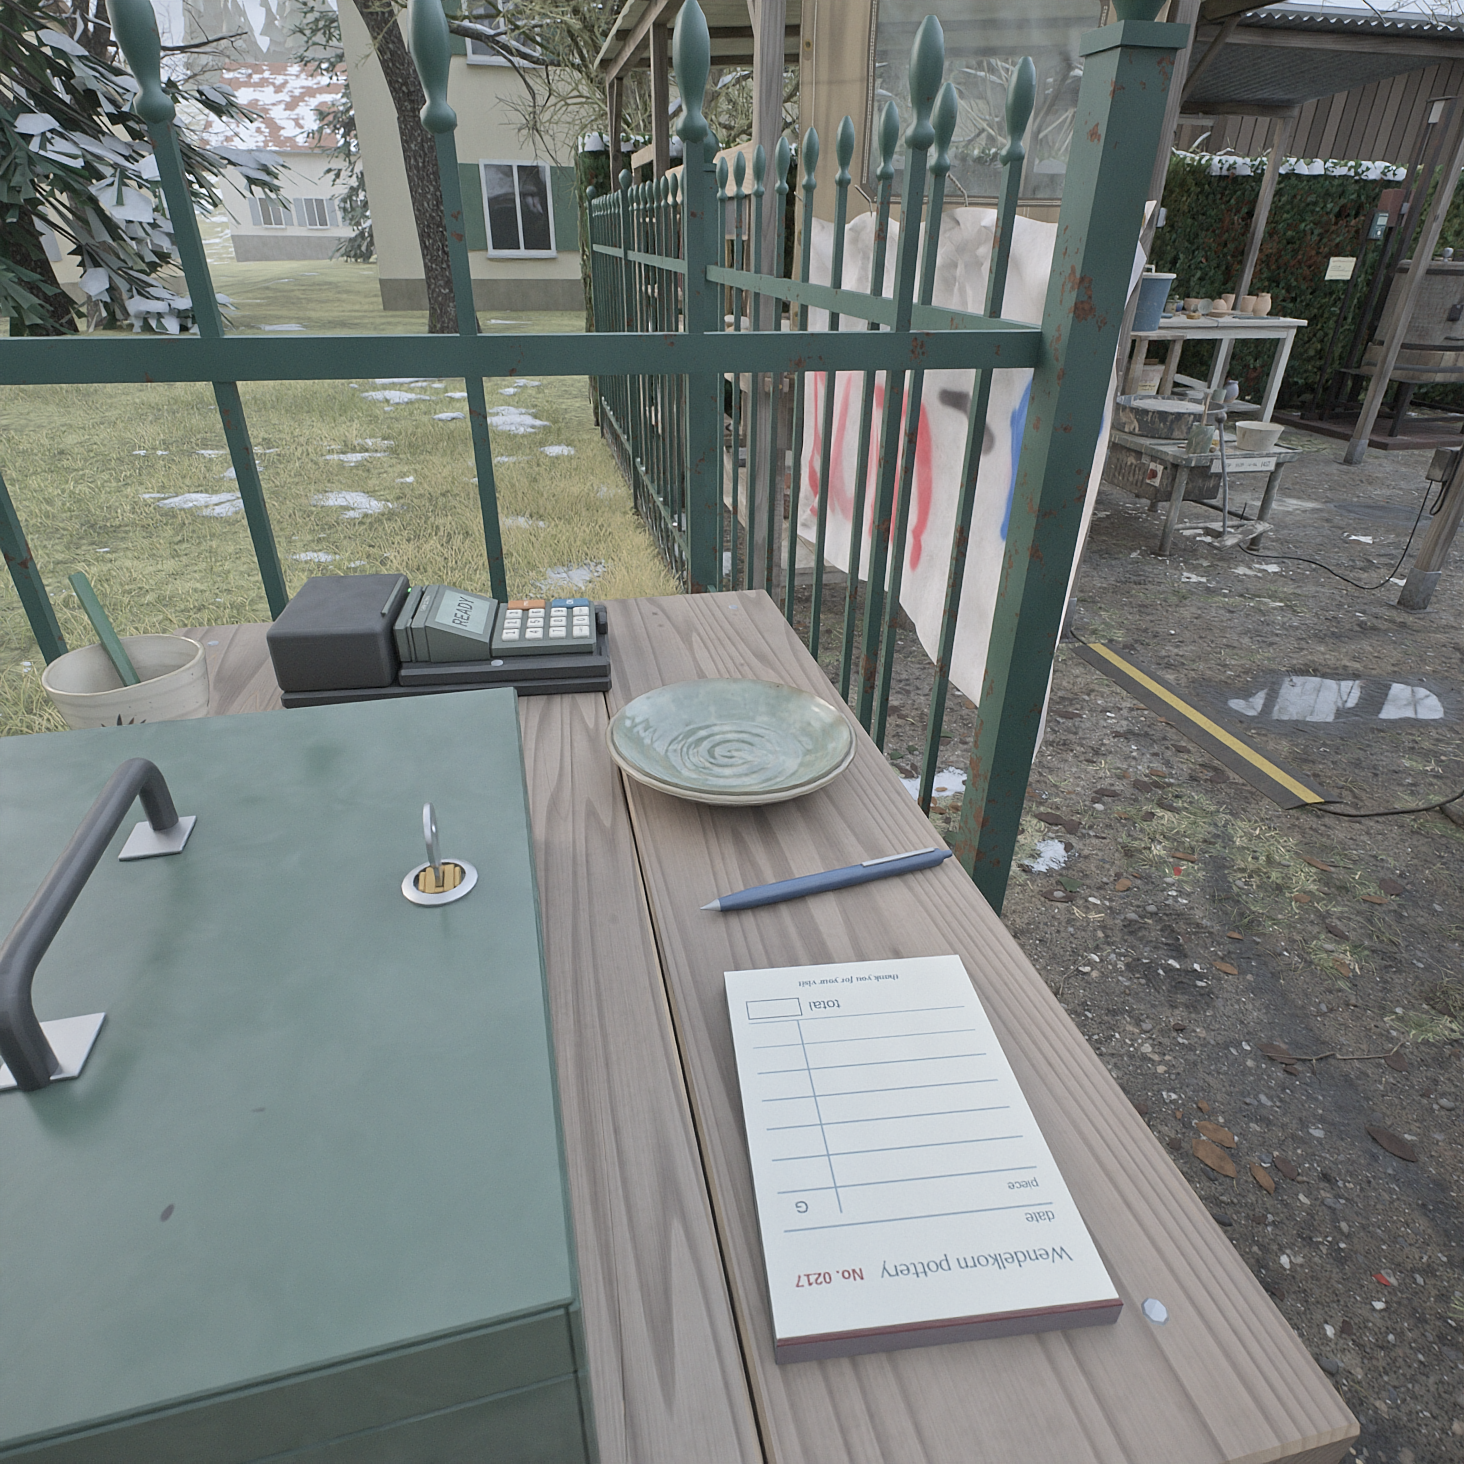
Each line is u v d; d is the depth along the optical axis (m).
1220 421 3.518
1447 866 1.978
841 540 1.742
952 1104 0.329
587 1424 0.212
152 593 3.299
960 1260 0.279
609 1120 0.332
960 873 0.463
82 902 0.296
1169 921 1.806
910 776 2.272
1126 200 0.749
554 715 0.607
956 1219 0.290
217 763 0.374
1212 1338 0.269
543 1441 0.211
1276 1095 1.442
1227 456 3.661
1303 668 2.882
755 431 2.023
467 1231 0.201
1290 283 6.484
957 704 2.628
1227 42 4.221
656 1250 0.290
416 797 0.353
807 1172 0.304
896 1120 0.322
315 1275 0.192
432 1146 0.219
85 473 4.765
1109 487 4.930
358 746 0.387
